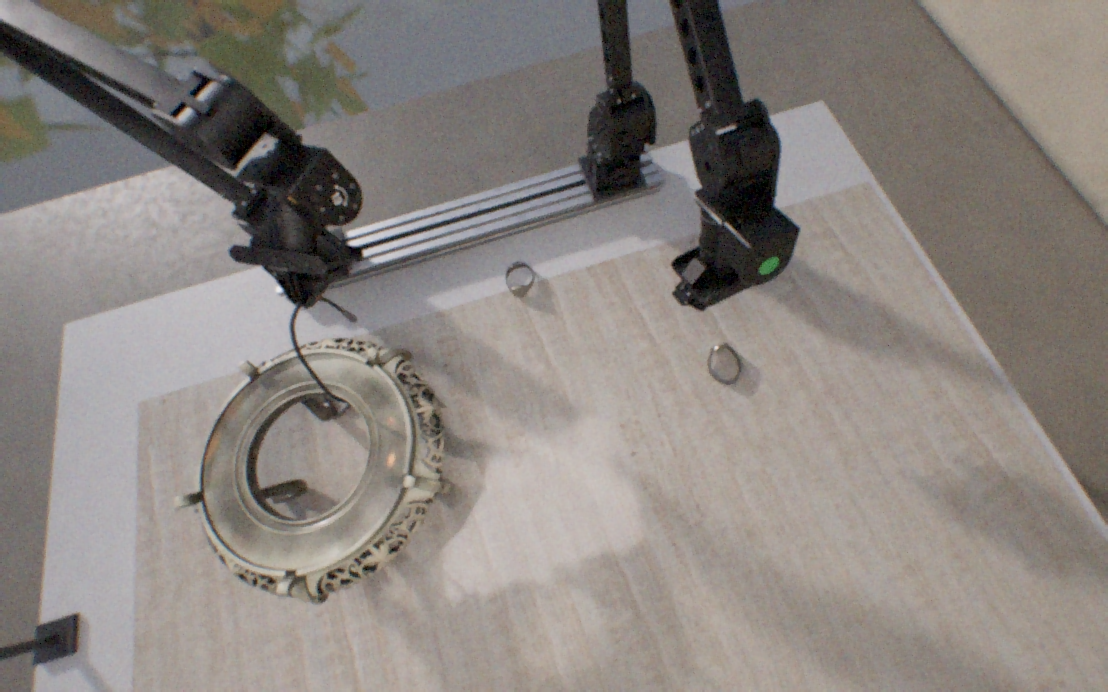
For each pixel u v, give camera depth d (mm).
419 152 2059
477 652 675
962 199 1790
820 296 818
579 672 657
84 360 883
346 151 2092
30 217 2096
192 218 2028
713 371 788
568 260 880
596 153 802
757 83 2052
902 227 853
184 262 1953
